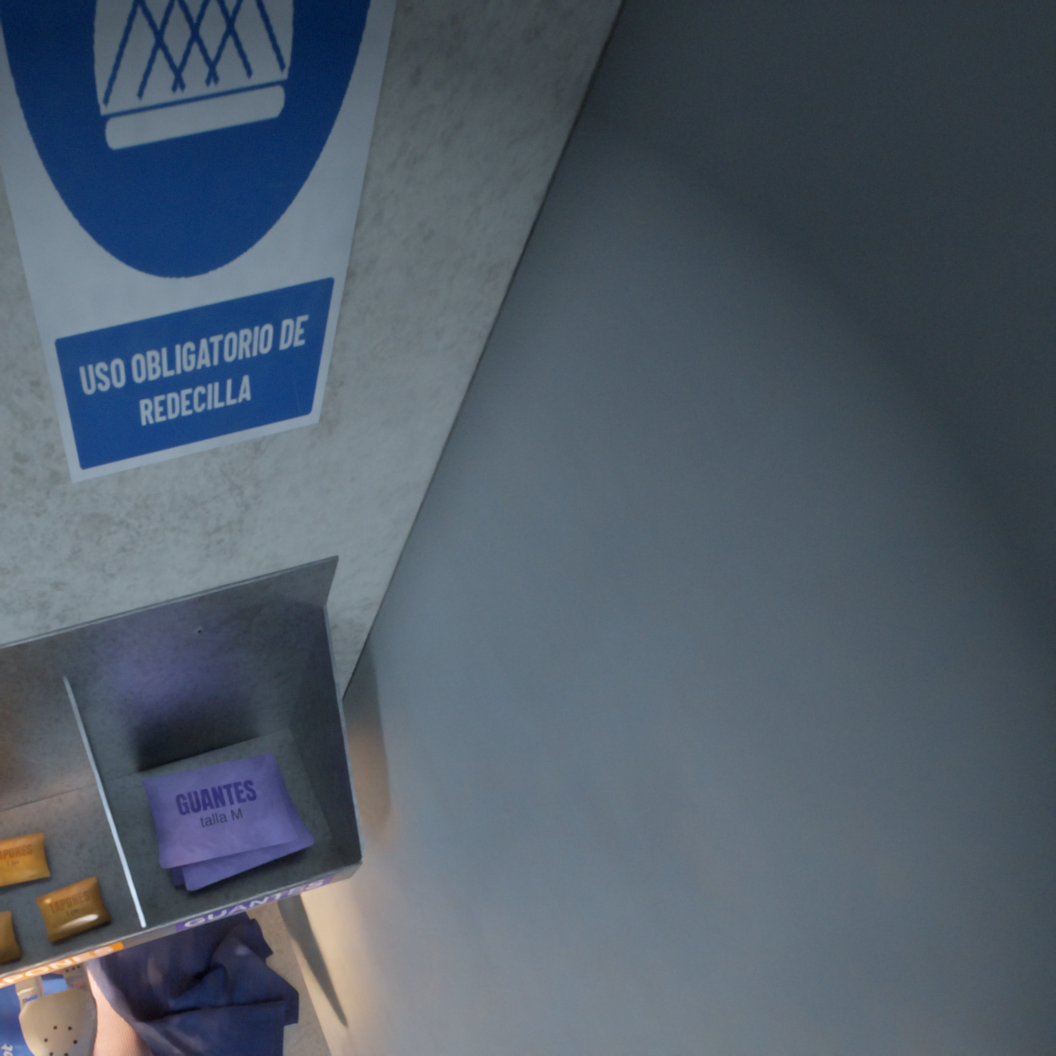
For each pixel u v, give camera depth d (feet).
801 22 0.482
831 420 0.537
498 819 1.204
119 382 0.779
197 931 2.757
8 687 1.265
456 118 0.642
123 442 0.854
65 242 0.635
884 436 0.507
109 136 0.573
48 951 1.654
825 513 0.561
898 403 0.494
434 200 0.705
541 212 0.742
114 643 1.239
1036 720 0.472
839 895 0.646
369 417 0.944
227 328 0.758
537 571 0.917
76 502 0.927
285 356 0.811
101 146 0.578
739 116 0.536
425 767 1.424
